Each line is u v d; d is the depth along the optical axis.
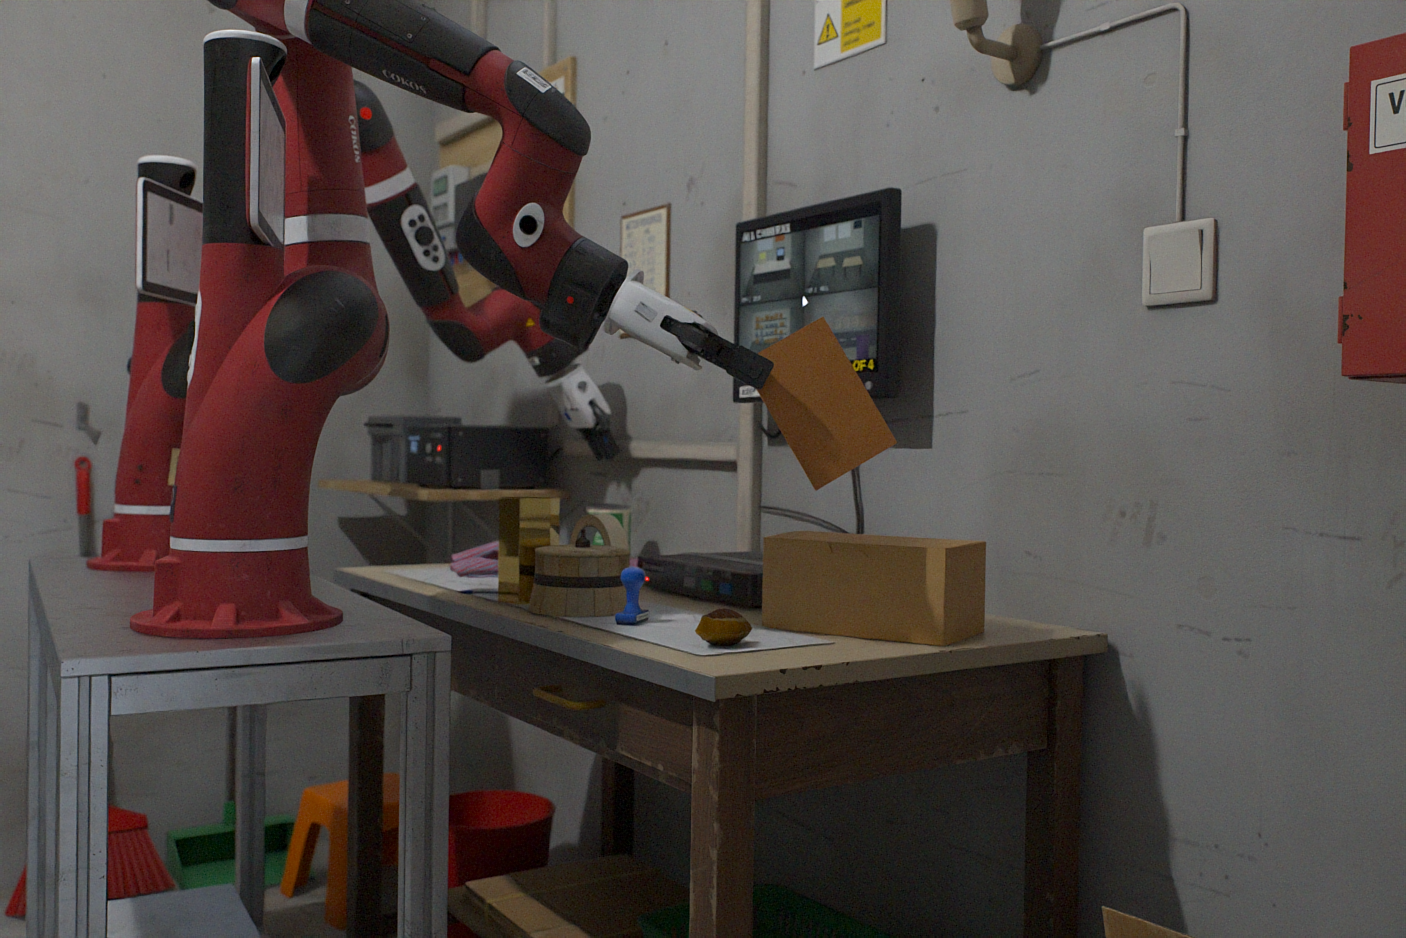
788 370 1.291
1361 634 1.188
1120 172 1.416
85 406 2.624
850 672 1.202
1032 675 1.392
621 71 2.337
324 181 1.460
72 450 2.672
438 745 1.251
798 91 1.899
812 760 1.218
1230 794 1.300
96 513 2.701
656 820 2.223
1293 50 1.247
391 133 1.941
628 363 2.311
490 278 1.315
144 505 1.823
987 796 1.577
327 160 1.463
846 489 1.803
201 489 1.245
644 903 1.937
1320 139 1.223
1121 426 1.413
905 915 1.698
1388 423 1.168
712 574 1.622
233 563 1.247
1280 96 1.258
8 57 2.588
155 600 1.252
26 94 2.608
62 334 2.656
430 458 2.448
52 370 2.647
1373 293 1.032
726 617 1.256
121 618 1.333
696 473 2.123
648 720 1.247
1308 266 1.233
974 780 1.595
